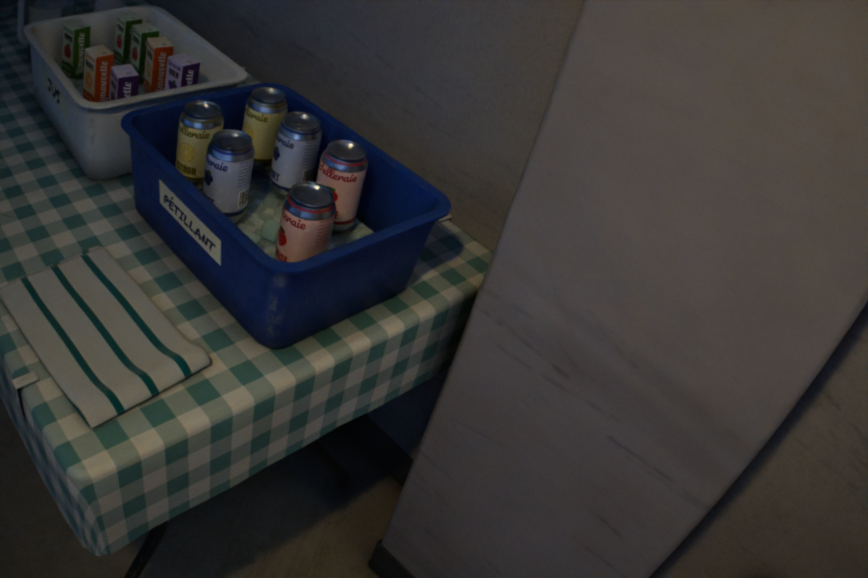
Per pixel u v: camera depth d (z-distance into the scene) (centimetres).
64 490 71.2
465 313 111.8
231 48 163.9
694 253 77.0
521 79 111.8
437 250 115.3
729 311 75.8
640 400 88.0
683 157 74.4
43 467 76.8
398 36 126.7
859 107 58.5
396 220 104.3
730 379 78.0
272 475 160.4
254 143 106.4
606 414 92.5
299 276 81.2
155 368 79.1
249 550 143.0
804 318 69.4
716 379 79.4
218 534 143.9
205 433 78.3
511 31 110.0
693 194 74.9
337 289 89.6
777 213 68.5
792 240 68.1
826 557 95.6
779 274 70.2
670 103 73.4
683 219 76.7
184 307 90.6
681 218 76.9
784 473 98.4
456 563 126.2
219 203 94.1
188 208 89.0
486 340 103.8
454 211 130.7
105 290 87.9
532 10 106.0
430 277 109.2
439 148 128.4
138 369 78.9
